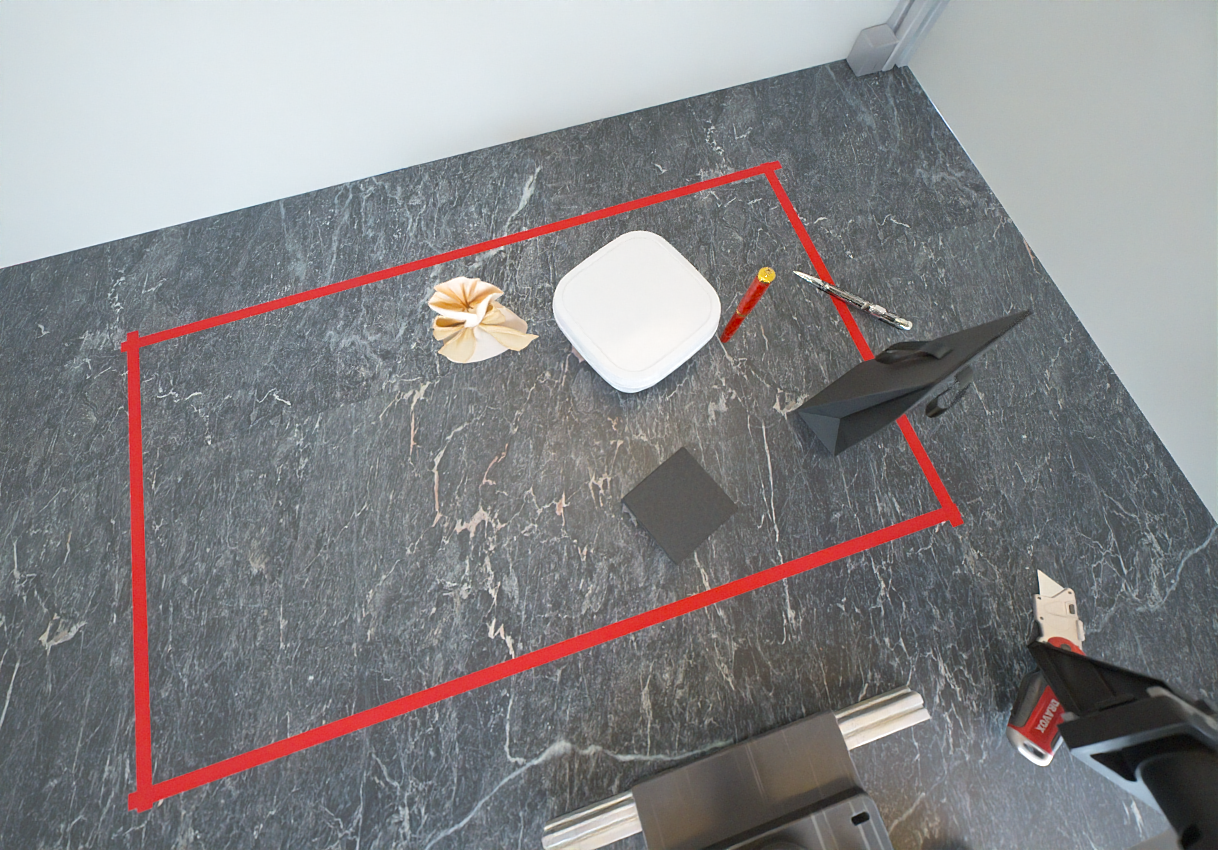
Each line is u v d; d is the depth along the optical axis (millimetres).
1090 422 424
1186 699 262
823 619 377
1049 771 346
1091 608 379
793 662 368
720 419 426
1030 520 399
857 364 441
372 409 430
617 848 333
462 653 370
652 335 375
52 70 338
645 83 503
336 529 398
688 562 390
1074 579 385
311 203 497
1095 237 422
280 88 396
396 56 400
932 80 527
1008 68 450
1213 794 234
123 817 339
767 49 510
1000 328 281
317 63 386
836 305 459
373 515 402
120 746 352
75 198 430
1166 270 381
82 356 446
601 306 382
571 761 349
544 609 379
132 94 367
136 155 411
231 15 339
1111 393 432
